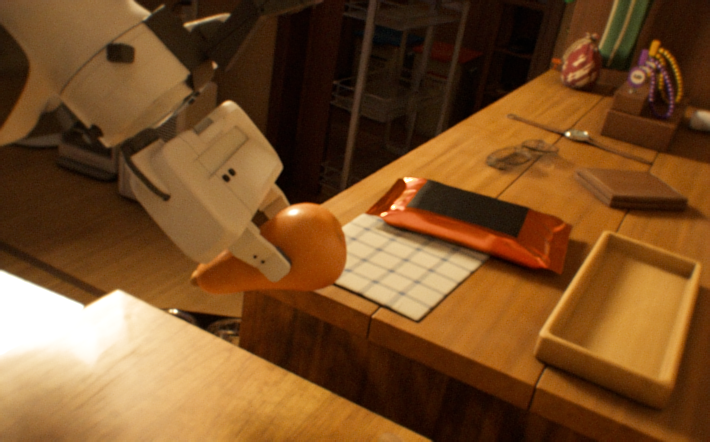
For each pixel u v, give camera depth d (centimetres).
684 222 86.8
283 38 257.3
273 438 50.9
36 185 261.4
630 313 63.7
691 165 108.0
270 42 261.4
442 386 57.3
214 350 58.6
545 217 76.1
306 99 278.3
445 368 56.1
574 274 70.0
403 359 58.2
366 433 52.8
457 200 74.5
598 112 127.5
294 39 260.2
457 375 55.8
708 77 141.4
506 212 73.9
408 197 75.0
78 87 47.9
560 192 89.2
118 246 232.7
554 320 57.1
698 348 61.3
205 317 197.0
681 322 60.3
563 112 123.7
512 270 68.7
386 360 59.1
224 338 197.6
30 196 253.3
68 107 54.8
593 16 147.6
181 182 44.0
